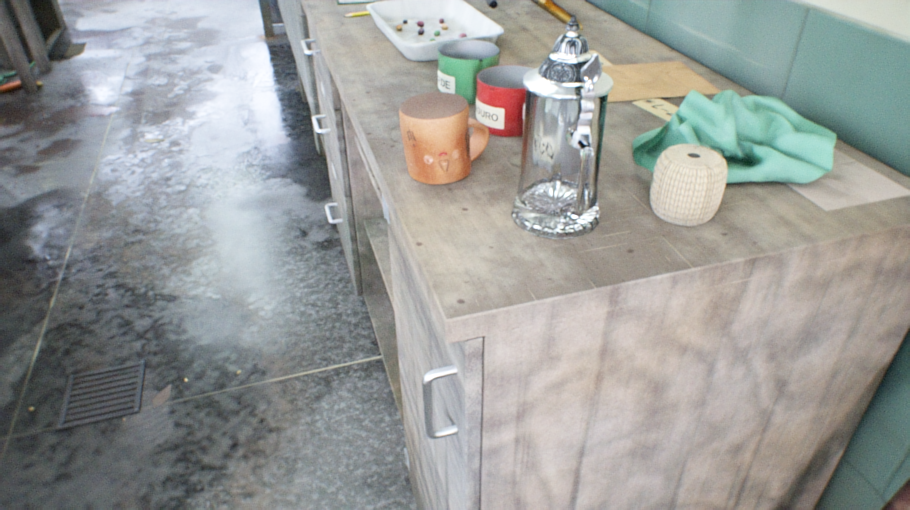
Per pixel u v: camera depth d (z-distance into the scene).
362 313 1.918
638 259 0.665
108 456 1.510
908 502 0.701
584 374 0.694
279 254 2.170
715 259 0.663
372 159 0.869
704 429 0.828
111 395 1.663
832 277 0.728
